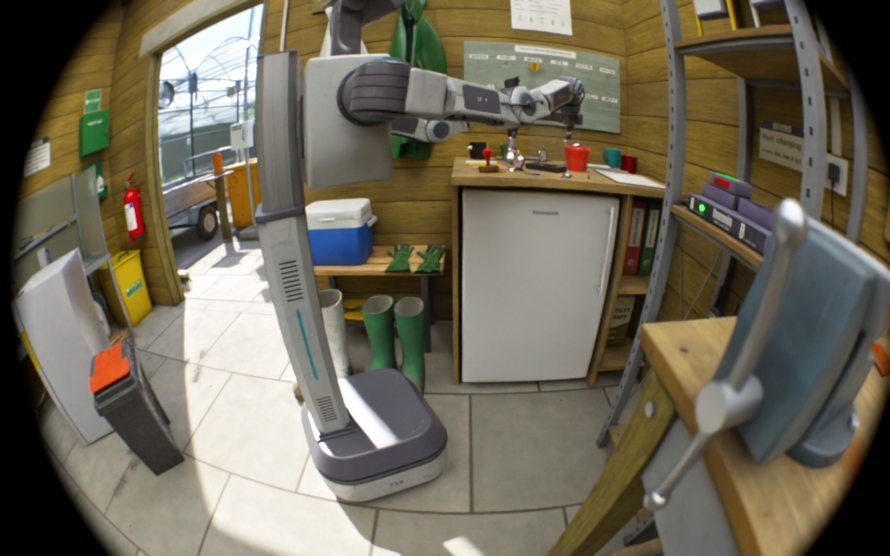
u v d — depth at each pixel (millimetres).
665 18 537
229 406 1258
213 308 2056
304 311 743
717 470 149
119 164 1512
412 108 509
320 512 871
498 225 1175
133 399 692
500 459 1130
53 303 550
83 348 716
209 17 1148
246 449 1059
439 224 1770
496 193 1130
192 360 1509
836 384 89
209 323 1873
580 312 1314
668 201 747
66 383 597
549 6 1248
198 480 840
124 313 1494
